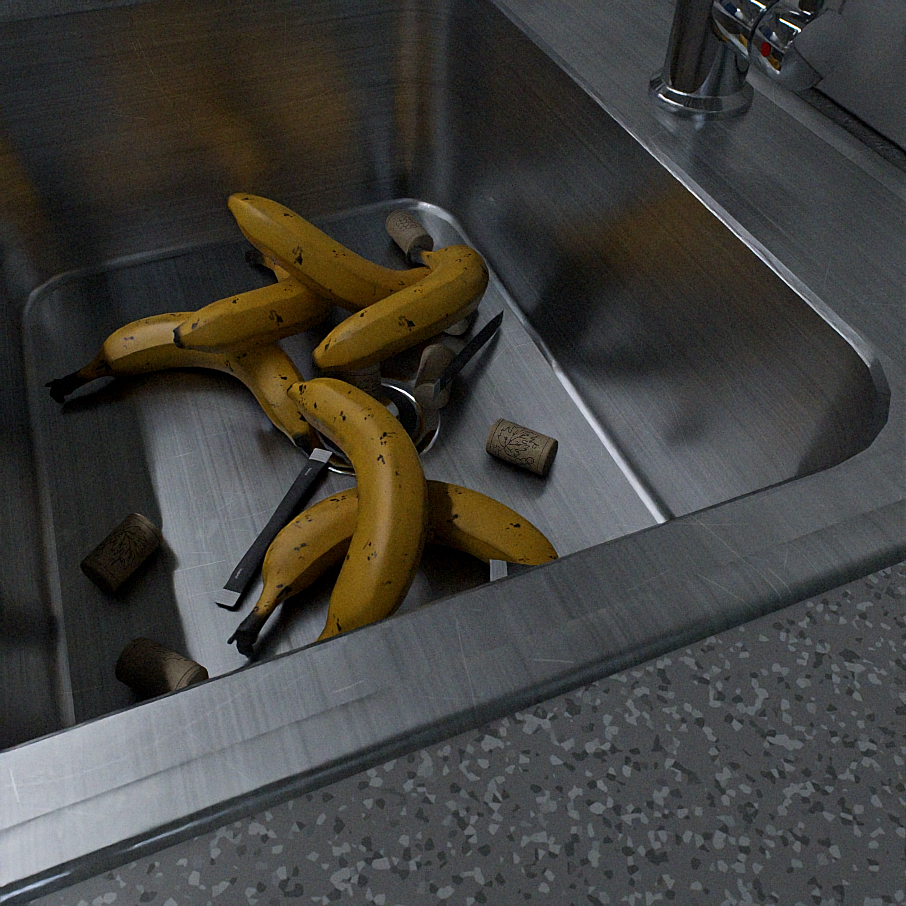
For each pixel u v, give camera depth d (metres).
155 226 0.617
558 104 0.480
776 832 0.203
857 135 0.420
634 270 0.446
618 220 0.449
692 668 0.231
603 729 0.220
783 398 0.361
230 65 0.563
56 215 0.585
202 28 0.542
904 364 0.308
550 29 0.493
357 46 0.586
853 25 0.413
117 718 0.218
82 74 0.533
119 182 0.586
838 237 0.359
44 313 0.587
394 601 0.392
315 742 0.213
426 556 0.457
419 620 0.237
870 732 0.220
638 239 0.436
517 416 0.526
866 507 0.265
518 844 0.201
